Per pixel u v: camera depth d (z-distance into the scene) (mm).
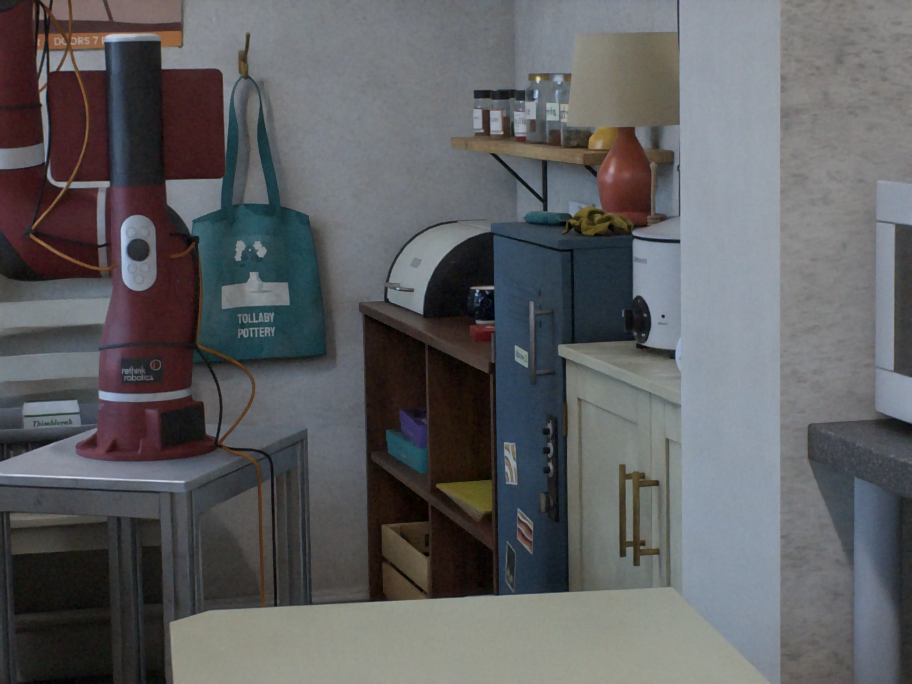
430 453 4471
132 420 3325
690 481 2706
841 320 2437
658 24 4106
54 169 3357
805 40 2389
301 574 3562
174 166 3367
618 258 3554
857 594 2419
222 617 2193
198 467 3238
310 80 4890
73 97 3343
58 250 3372
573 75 3749
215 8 4821
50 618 4589
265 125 4877
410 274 4769
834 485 2457
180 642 2102
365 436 4979
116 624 3669
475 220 4951
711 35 2571
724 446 2594
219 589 4970
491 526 4157
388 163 4954
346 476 5012
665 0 4066
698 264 2645
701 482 2671
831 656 2480
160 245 3330
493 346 3919
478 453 4496
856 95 2411
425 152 4972
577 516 3514
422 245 4824
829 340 2436
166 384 3332
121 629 3674
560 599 2240
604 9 4394
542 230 3715
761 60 2434
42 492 3201
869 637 2412
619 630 2117
